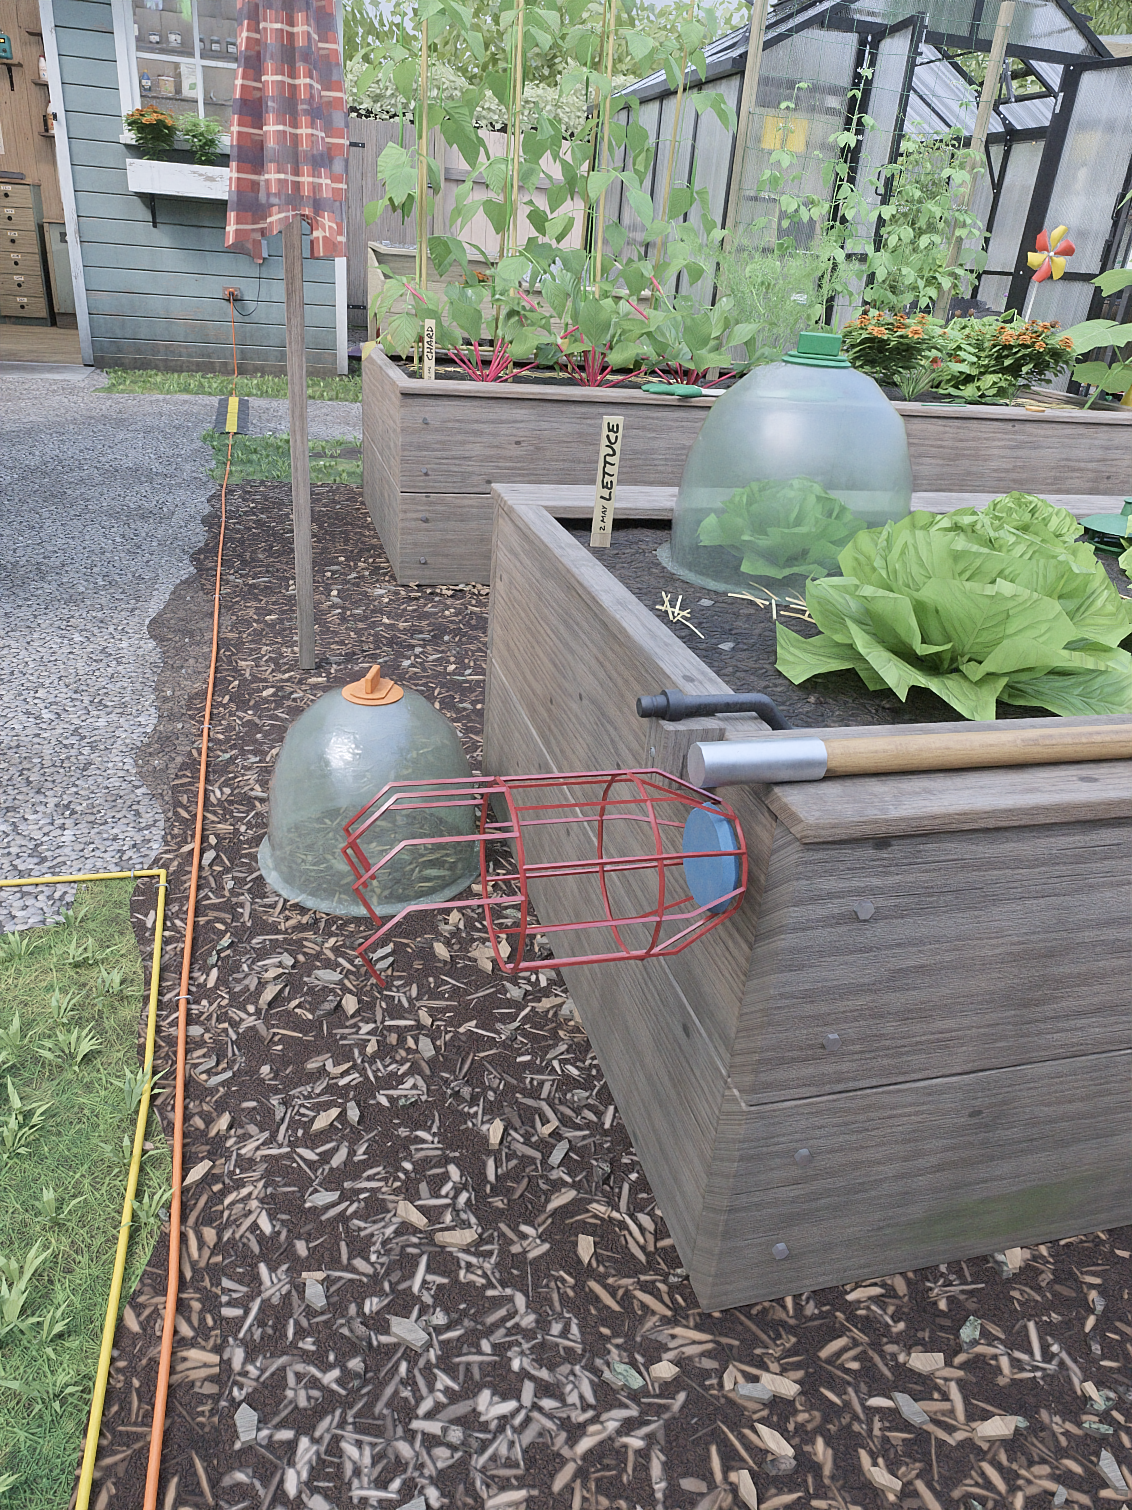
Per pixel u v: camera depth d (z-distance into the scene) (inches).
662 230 122.67
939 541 36.71
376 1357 33.13
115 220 225.54
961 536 36.69
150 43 289.63
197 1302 34.31
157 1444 29.91
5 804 61.85
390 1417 31.49
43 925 51.71
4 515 119.12
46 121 297.44
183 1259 35.69
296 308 72.28
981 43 209.07
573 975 48.94
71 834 59.43
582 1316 34.94
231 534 119.04
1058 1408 33.30
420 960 51.51
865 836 27.06
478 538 106.17
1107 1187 38.28
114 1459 29.80
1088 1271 38.05
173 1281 34.51
